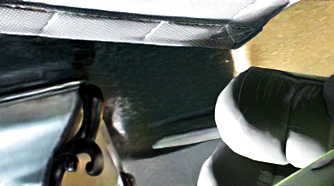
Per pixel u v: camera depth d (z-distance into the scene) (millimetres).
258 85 120
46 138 291
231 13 243
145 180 463
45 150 293
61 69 278
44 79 282
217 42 259
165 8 224
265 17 254
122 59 285
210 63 313
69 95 290
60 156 292
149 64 297
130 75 302
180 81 323
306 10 289
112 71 293
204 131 382
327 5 290
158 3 219
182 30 241
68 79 288
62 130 292
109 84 304
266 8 246
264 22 256
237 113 120
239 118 119
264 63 330
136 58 288
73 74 285
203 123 386
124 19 222
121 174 416
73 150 288
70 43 260
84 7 210
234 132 120
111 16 219
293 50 324
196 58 304
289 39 312
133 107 337
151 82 315
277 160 122
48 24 212
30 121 287
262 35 300
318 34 315
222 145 141
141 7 219
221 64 317
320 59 344
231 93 121
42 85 287
